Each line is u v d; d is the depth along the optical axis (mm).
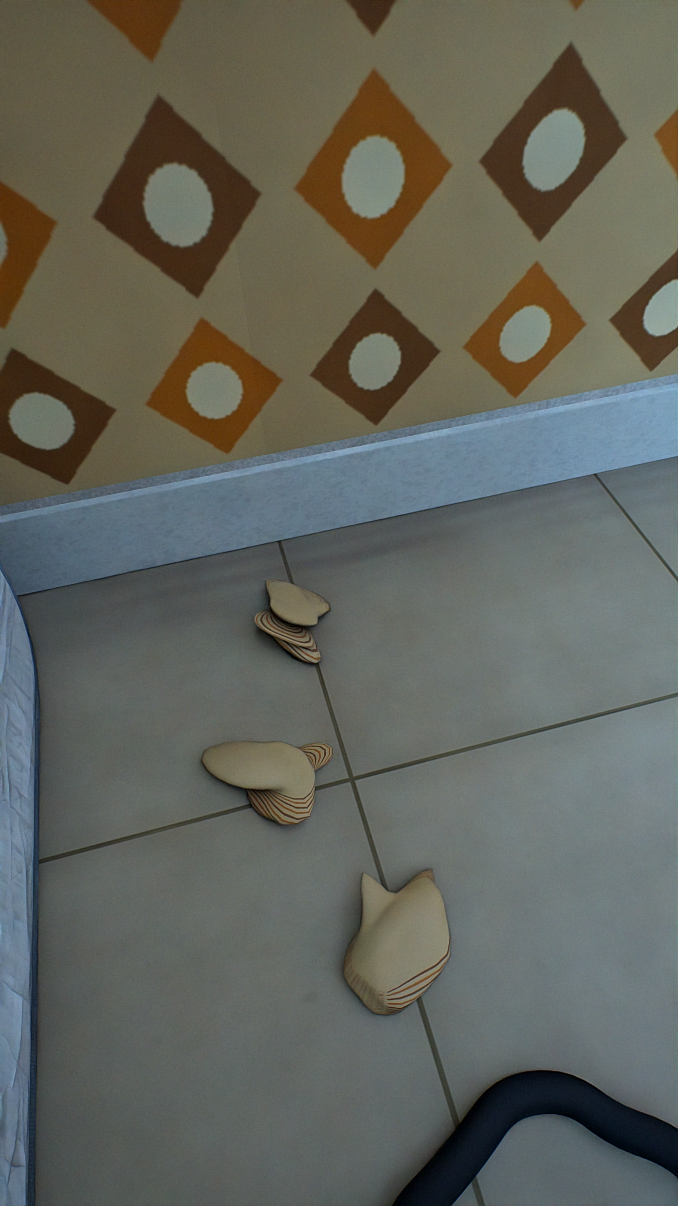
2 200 421
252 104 419
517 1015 405
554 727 521
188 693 552
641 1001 407
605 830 471
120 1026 409
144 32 385
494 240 513
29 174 416
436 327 549
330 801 491
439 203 485
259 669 564
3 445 528
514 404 620
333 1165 366
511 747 512
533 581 612
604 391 636
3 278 450
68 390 511
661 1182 357
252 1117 380
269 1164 367
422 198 480
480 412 616
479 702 537
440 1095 382
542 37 433
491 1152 357
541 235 519
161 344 504
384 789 495
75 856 473
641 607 589
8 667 496
